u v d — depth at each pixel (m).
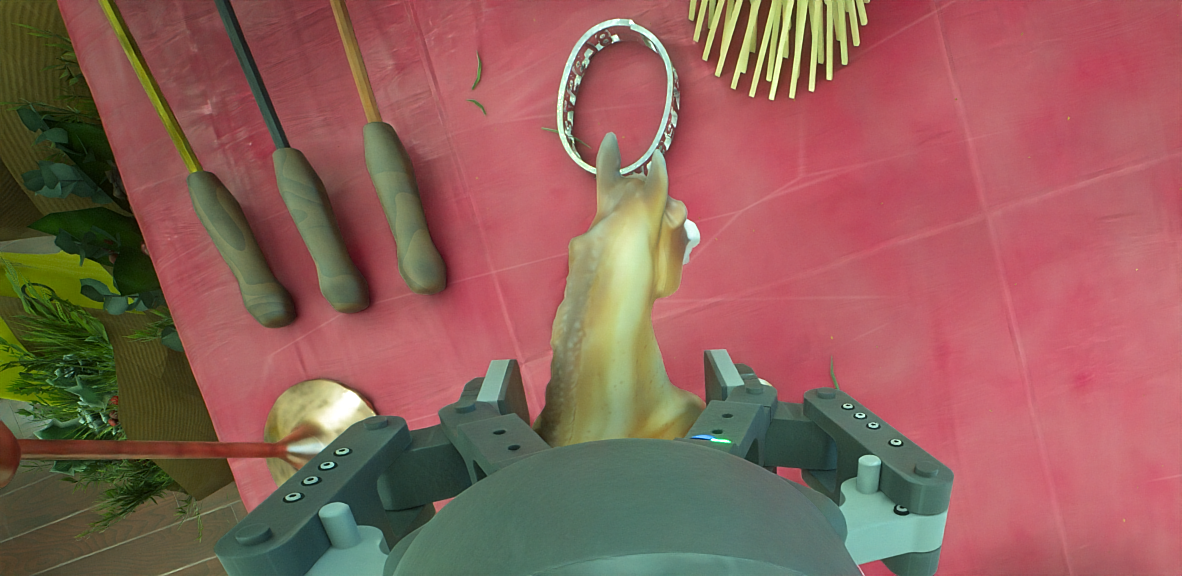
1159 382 0.292
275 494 0.118
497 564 0.065
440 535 0.076
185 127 0.302
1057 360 0.294
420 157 0.298
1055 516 0.307
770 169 0.288
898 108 0.280
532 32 0.284
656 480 0.077
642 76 0.285
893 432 0.155
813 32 0.254
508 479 0.080
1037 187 0.282
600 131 0.290
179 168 0.306
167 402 0.603
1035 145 0.278
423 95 0.292
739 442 0.134
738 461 0.090
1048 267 0.287
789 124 0.284
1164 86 0.270
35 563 1.186
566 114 0.290
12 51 0.411
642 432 0.197
